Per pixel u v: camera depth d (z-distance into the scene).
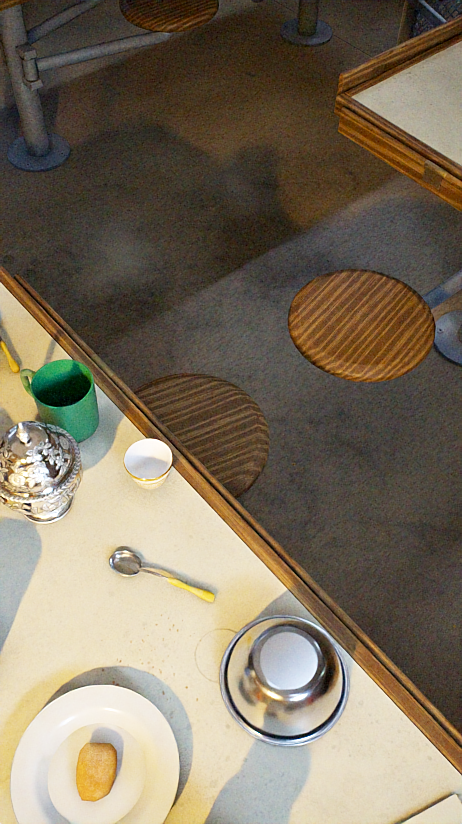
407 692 0.857
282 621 0.850
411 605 1.704
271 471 1.903
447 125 1.483
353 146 2.682
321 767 0.809
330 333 1.570
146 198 2.506
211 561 0.945
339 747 0.821
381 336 1.567
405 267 2.332
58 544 0.956
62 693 0.851
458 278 1.804
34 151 2.589
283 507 1.844
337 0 3.281
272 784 0.799
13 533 0.964
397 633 1.667
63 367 1.025
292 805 0.788
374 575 1.745
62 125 2.734
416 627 1.675
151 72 2.940
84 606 0.910
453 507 1.850
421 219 2.461
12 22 2.243
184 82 2.902
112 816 0.774
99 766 0.781
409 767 0.811
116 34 3.098
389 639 1.659
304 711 0.800
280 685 0.798
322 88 2.890
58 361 1.014
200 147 2.668
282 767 0.809
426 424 1.992
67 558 0.945
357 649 0.884
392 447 1.949
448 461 1.926
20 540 0.959
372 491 1.873
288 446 1.947
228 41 3.077
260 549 0.956
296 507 1.845
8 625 0.895
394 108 1.514
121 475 1.015
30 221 2.433
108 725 0.825
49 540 0.959
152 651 0.879
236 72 2.947
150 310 2.215
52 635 0.889
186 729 0.830
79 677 0.861
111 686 0.834
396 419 2.000
